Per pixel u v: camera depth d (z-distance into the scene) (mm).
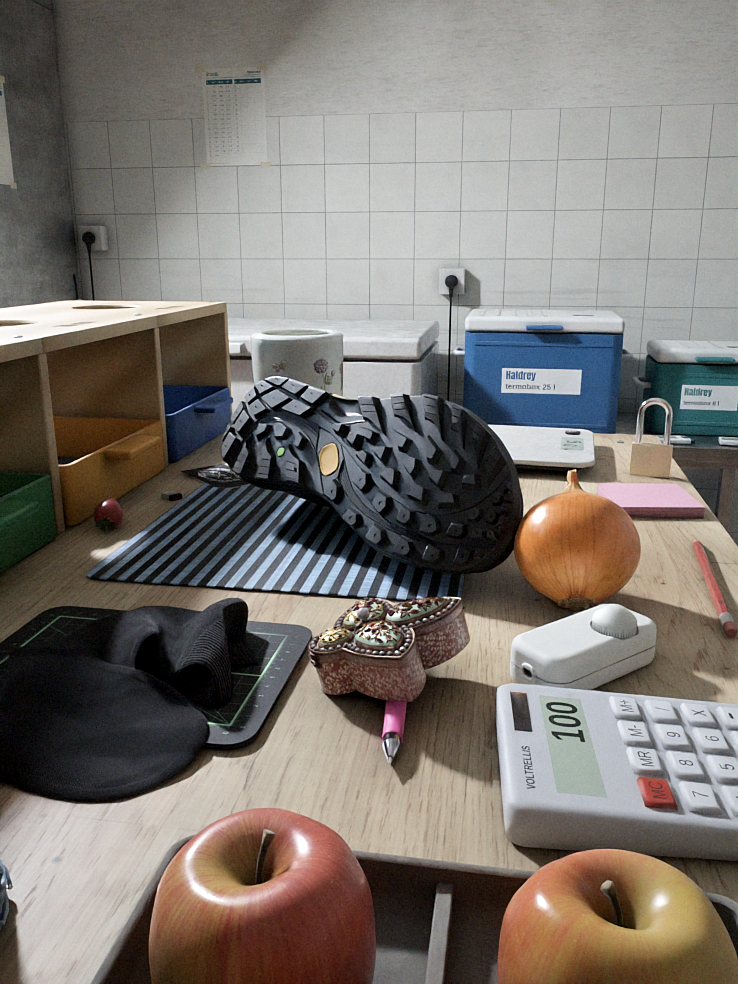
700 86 2492
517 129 2609
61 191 2810
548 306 2739
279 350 868
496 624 527
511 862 323
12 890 310
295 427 685
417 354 2175
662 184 2582
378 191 2730
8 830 342
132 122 2802
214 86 2725
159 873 288
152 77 2751
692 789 337
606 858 244
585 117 2567
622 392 2775
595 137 2578
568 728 380
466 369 2397
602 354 2309
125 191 2870
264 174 2776
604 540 512
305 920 222
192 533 688
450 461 581
